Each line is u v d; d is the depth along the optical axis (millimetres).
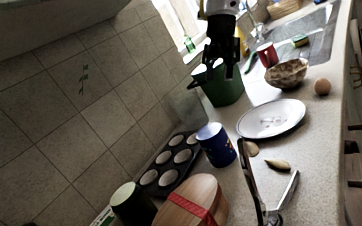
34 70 607
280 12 1807
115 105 774
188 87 933
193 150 695
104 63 767
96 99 726
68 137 648
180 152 718
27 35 488
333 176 410
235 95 895
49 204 588
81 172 660
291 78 703
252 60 1266
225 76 546
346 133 715
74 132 662
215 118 869
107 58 778
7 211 528
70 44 690
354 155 768
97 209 679
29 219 554
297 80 712
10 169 540
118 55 813
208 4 540
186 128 931
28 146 573
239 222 430
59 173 617
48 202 587
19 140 561
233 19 542
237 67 919
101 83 748
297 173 443
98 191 689
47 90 624
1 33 412
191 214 417
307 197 402
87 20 663
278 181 465
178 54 1060
